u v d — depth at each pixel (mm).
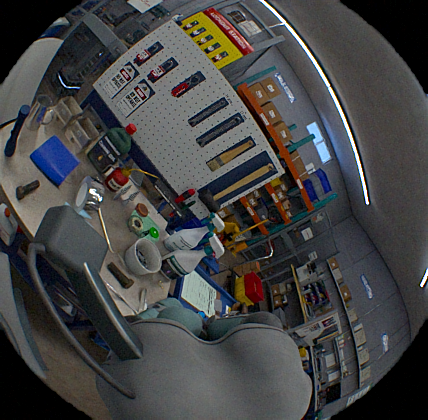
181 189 861
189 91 656
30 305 715
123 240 691
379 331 2119
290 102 3655
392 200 2155
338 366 2199
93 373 795
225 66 1189
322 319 1426
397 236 2271
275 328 74
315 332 1576
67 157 584
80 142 636
